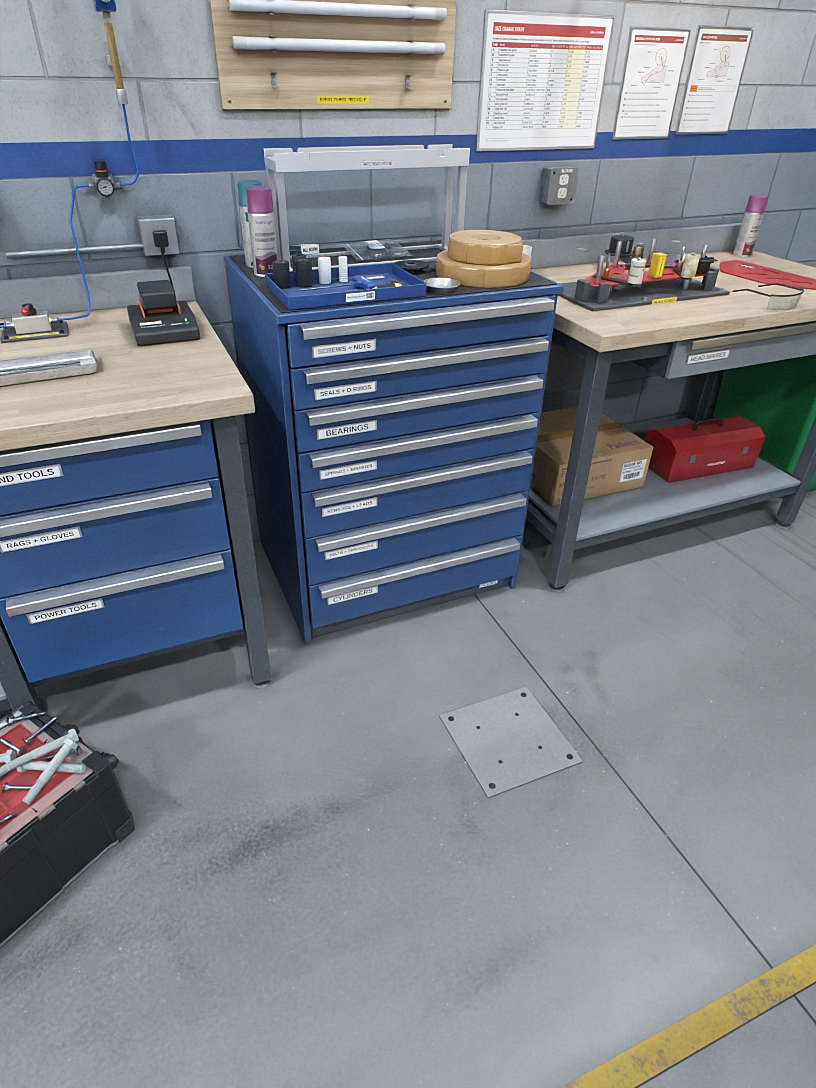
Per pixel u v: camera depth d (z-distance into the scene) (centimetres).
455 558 208.3
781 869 153.3
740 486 251.1
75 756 146.6
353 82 184.6
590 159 224.4
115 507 144.1
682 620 222.0
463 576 218.2
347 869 151.7
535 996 131.6
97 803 145.9
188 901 145.4
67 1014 127.9
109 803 149.0
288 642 210.7
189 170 181.7
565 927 142.2
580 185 228.0
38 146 166.7
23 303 179.5
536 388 184.6
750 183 254.2
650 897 147.7
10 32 153.8
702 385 288.6
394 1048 124.3
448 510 199.7
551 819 162.6
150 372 150.4
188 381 146.6
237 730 182.7
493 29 191.7
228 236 194.2
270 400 178.0
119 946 137.8
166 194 182.7
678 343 191.1
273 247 173.0
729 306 199.6
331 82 182.6
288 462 173.7
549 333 180.7
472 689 196.0
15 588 148.7
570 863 153.7
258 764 174.0
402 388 172.2
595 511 235.4
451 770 173.3
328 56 179.2
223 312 205.0
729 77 227.5
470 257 169.5
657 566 245.9
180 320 167.2
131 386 143.9
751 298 207.0
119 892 146.7
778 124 245.2
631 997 131.7
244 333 191.8
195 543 160.3
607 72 211.2
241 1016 128.1
